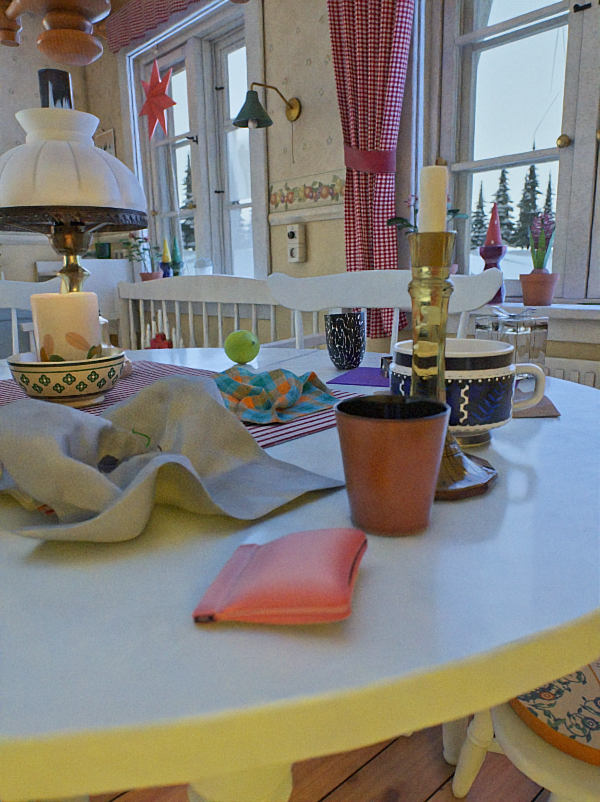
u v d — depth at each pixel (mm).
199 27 2696
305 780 1116
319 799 1075
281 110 2314
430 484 403
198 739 247
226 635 301
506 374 580
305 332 2412
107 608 328
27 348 3087
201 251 2966
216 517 446
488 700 288
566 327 1605
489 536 405
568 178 1616
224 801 351
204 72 2791
